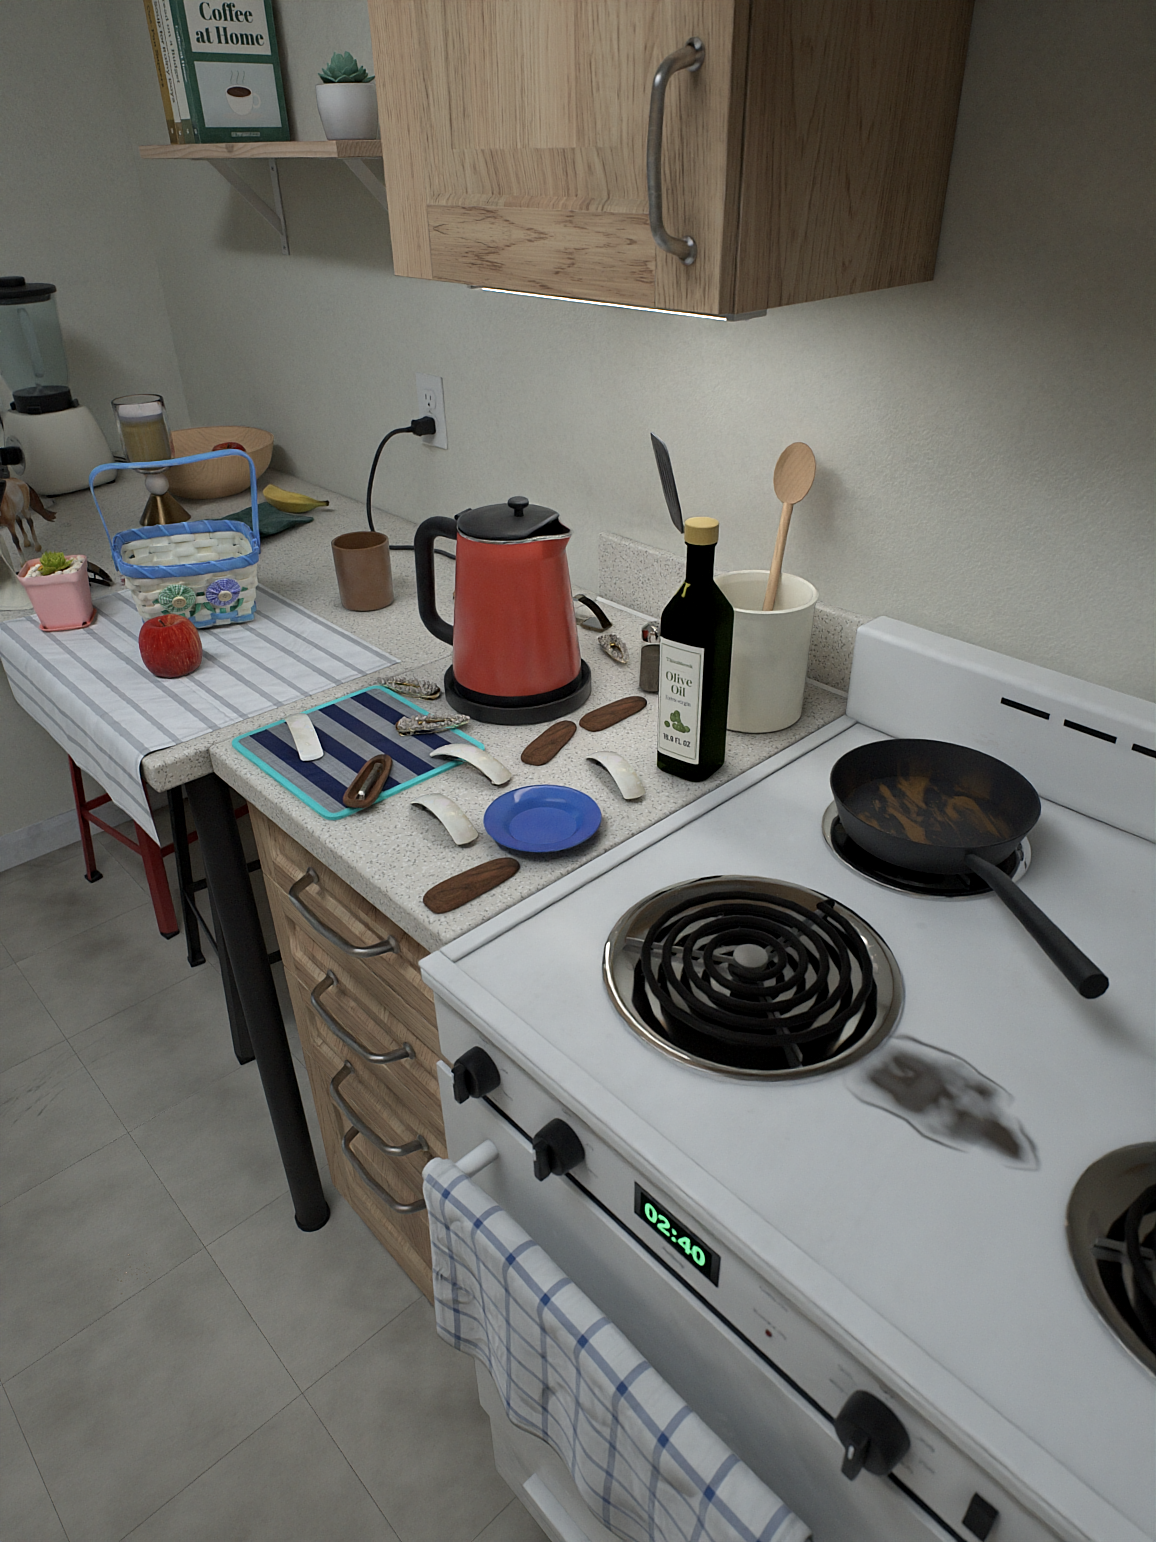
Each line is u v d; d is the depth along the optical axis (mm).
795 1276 603
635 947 855
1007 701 1026
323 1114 1479
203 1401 1421
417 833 1002
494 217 954
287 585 1576
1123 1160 666
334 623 1448
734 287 812
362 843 989
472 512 1158
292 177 1726
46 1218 1669
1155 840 967
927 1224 636
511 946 862
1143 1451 524
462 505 1713
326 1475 1339
